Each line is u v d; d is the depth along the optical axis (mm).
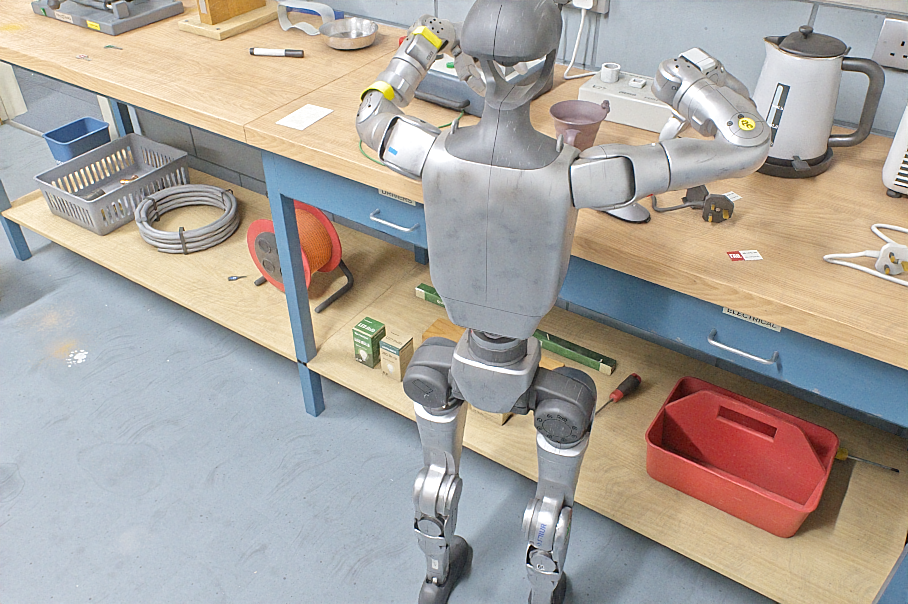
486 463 2040
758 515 1604
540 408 1248
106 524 1896
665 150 988
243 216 2635
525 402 1240
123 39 2014
